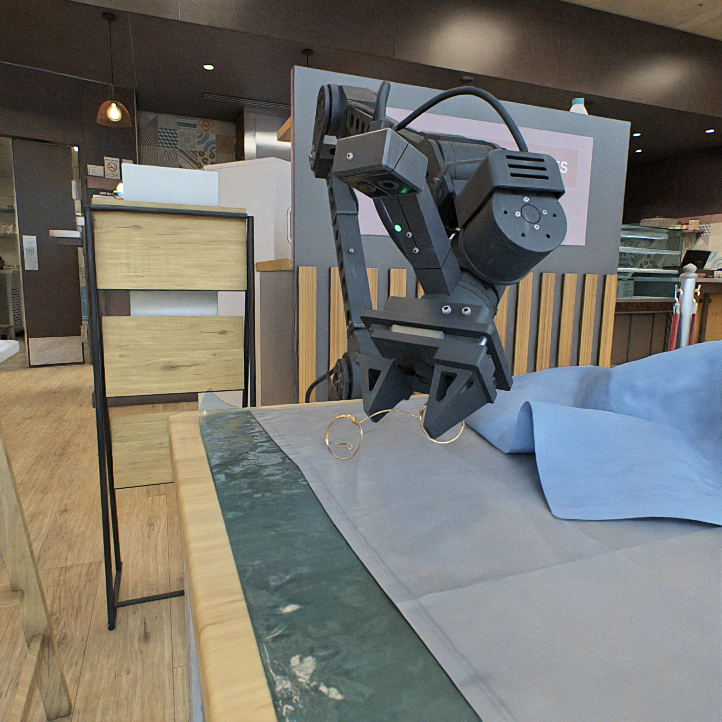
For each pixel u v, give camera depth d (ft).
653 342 17.267
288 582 0.758
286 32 12.532
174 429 1.502
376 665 0.599
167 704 3.540
